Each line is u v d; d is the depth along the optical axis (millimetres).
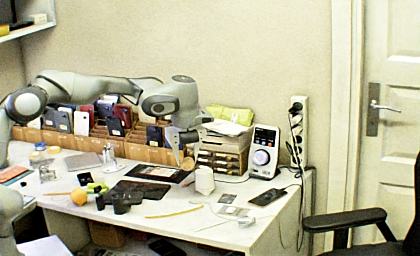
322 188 2321
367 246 2056
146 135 2457
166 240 2431
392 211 2292
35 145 2593
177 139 1871
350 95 2106
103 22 2443
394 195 2260
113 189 2180
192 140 1866
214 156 2265
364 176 2282
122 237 2404
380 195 2294
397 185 2241
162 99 1760
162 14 2307
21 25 2424
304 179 2210
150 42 2384
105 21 2436
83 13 2468
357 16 1975
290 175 2250
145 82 1843
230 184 2202
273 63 2192
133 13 2361
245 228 1888
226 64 2278
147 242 2420
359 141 2211
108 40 2469
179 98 1785
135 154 2438
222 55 2270
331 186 2283
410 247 1997
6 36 2286
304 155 2257
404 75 2047
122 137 2463
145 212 2020
